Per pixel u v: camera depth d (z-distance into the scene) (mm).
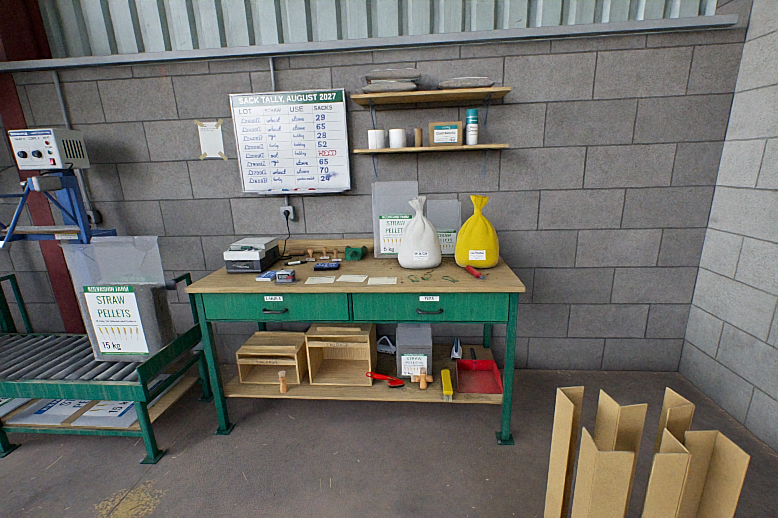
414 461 1722
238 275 1869
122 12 2330
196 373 2527
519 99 2002
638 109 1966
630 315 2281
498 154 2089
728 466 505
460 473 1647
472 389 1904
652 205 2093
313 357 2024
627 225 2135
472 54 1962
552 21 2145
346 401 2174
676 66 1897
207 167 2253
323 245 2277
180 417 2083
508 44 1935
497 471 1651
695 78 1904
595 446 500
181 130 2205
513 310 1632
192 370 2566
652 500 504
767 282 1736
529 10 2166
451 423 1963
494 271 1791
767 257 1735
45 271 2552
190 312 2543
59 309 2632
